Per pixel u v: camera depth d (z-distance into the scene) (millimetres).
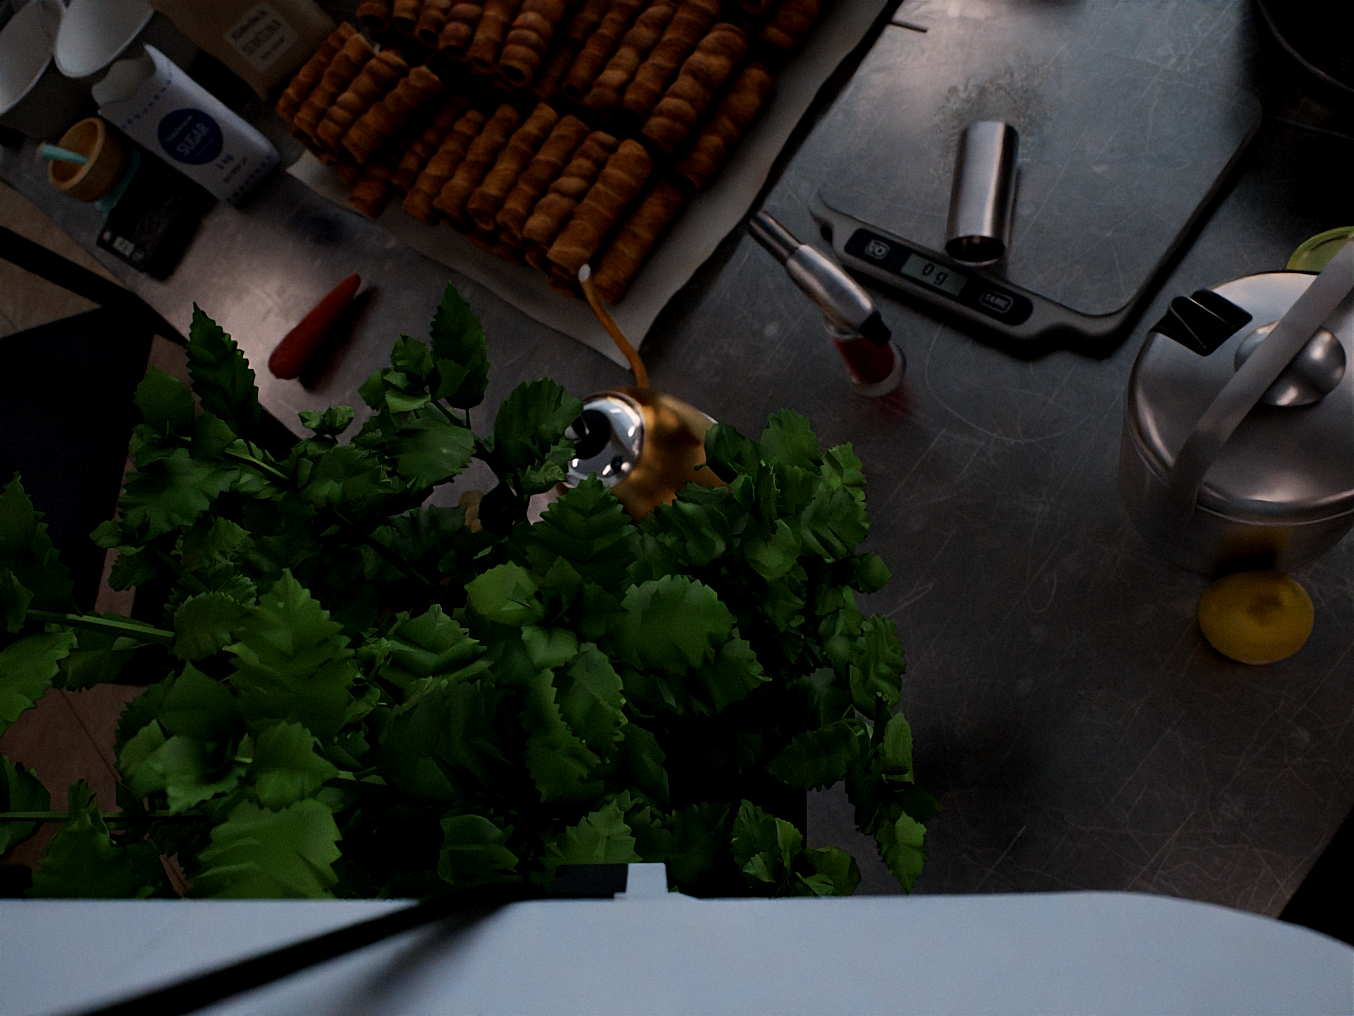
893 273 739
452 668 160
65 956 57
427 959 57
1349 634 565
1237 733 576
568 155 878
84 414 1569
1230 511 469
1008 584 661
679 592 157
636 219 852
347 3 1245
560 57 909
